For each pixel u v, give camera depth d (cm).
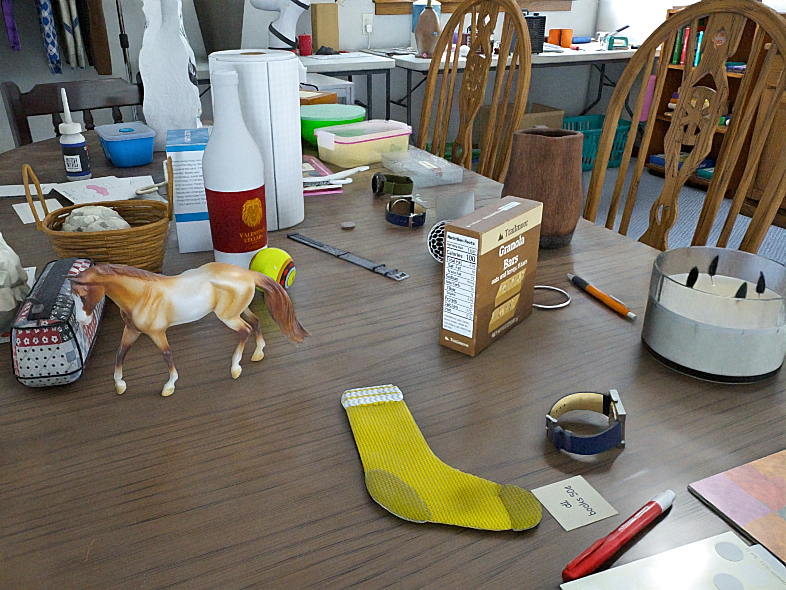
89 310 63.4
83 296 62.0
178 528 54.2
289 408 69.2
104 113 367.0
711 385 73.5
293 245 110.8
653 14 445.0
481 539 53.3
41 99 221.2
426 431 65.8
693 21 133.1
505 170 171.6
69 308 72.7
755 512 55.6
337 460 61.8
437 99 455.3
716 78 128.1
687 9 133.3
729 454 62.9
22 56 340.4
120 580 49.5
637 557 51.7
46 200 131.7
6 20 291.6
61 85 224.2
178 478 59.5
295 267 102.5
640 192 403.1
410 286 96.5
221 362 77.3
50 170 151.8
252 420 67.3
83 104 229.2
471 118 183.8
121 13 327.5
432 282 97.8
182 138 104.1
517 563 51.1
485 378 74.5
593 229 118.6
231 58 105.4
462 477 58.6
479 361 77.8
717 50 128.0
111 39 355.3
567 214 106.7
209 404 69.8
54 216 95.5
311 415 68.1
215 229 94.3
